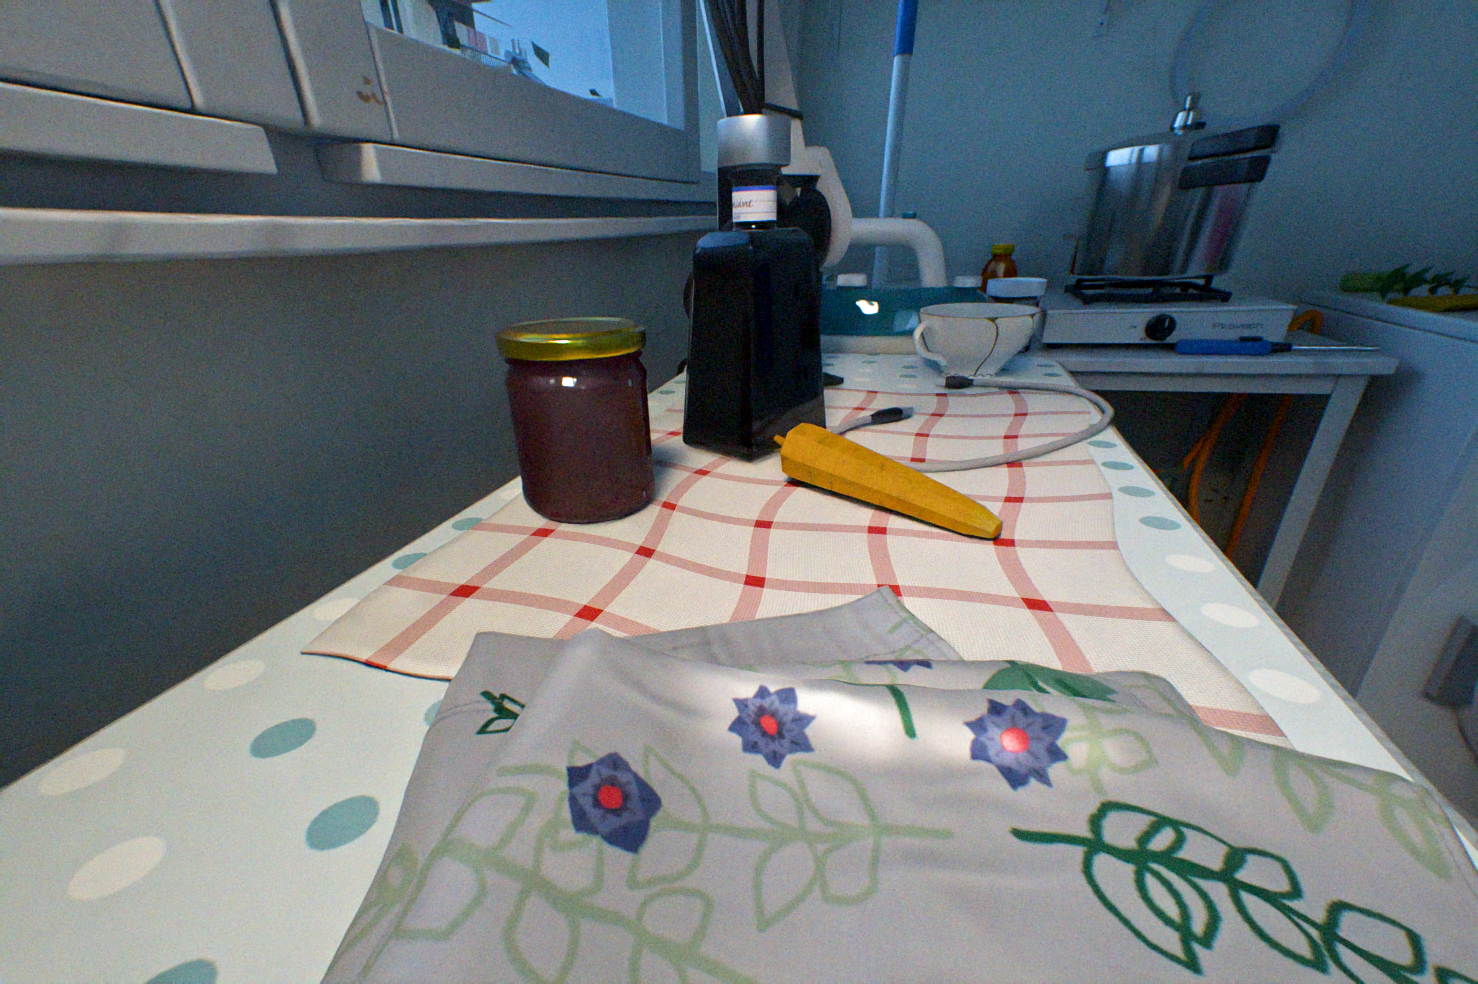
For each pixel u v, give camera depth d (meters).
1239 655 0.229
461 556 0.299
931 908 0.129
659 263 0.758
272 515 0.330
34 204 0.268
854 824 0.146
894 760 0.159
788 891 0.132
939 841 0.142
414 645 0.235
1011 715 0.163
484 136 0.450
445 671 0.220
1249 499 1.304
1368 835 0.152
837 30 1.339
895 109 0.980
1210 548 0.299
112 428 0.267
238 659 0.236
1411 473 0.951
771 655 0.222
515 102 0.480
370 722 0.204
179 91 0.279
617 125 0.629
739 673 0.177
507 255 0.486
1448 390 0.911
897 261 1.466
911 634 0.221
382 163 0.367
